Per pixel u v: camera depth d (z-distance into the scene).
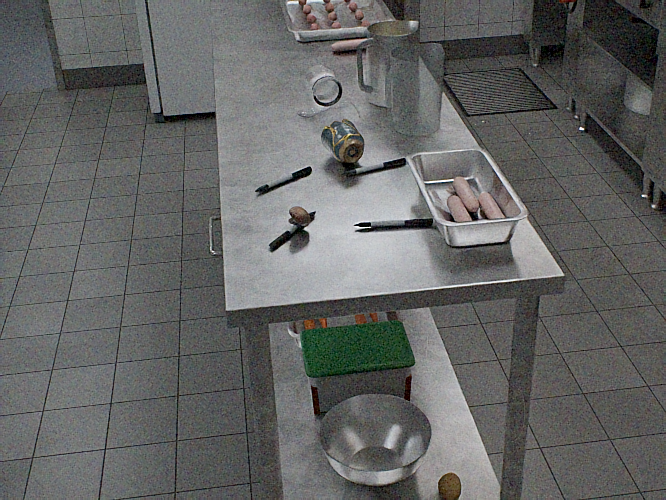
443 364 2.467
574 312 3.045
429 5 5.107
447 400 2.338
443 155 1.899
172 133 4.489
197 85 4.521
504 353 2.865
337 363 2.267
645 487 2.357
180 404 2.708
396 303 1.574
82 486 2.432
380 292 1.564
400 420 2.199
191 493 2.395
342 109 2.294
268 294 1.571
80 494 2.407
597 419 2.586
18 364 2.907
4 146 4.423
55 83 5.175
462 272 1.610
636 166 3.983
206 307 3.150
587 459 2.451
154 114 4.570
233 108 2.327
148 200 3.870
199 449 2.538
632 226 3.529
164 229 3.644
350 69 2.550
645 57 3.856
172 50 4.416
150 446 2.556
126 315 3.125
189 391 2.759
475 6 5.145
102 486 2.429
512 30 5.245
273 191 1.912
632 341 2.895
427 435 2.111
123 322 3.089
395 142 2.107
